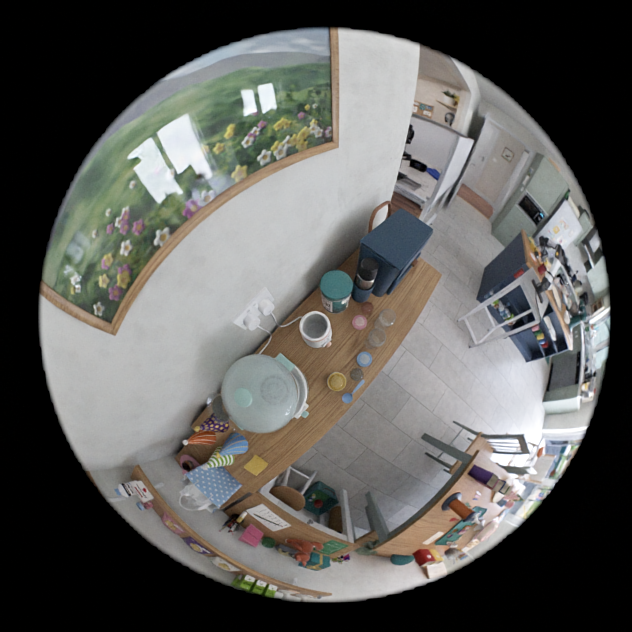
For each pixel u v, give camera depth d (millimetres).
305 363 678
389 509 910
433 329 1524
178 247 216
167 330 287
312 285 776
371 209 699
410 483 1015
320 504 894
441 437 1160
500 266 1291
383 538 400
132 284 155
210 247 275
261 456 545
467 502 362
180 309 295
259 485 489
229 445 486
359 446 1209
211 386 592
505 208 1583
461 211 2191
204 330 398
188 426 592
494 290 1403
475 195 2510
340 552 322
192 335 367
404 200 2199
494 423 1097
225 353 549
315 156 293
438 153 1130
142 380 262
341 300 616
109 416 149
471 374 1339
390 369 1425
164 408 382
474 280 1700
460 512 269
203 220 207
